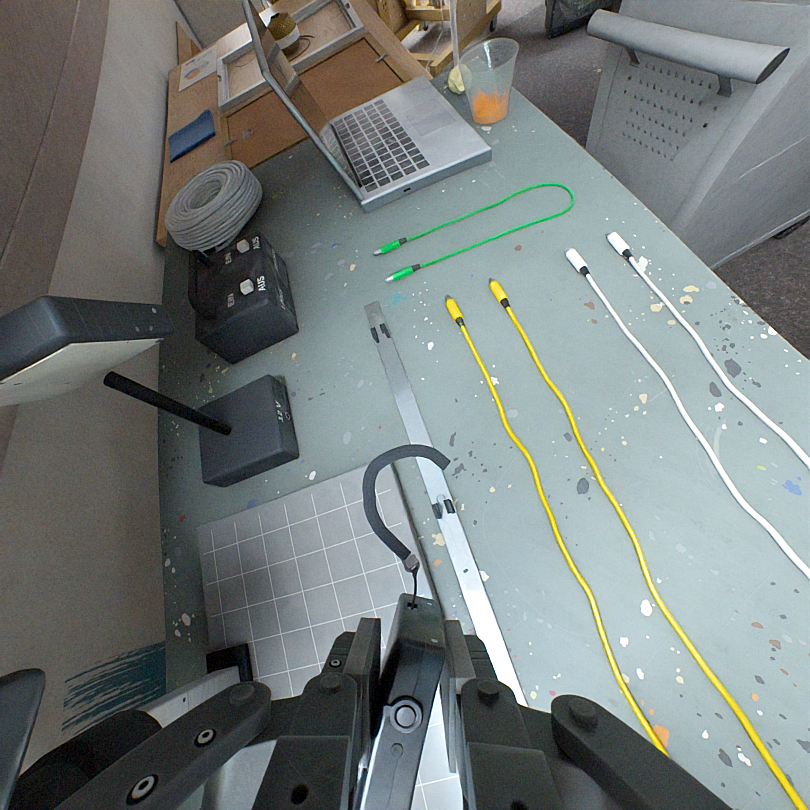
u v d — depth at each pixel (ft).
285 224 1.694
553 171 1.353
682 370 0.949
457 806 0.709
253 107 2.665
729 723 0.683
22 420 1.245
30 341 0.522
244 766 0.205
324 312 1.397
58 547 1.198
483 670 0.291
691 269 1.046
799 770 0.650
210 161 2.592
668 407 0.926
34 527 1.157
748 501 0.797
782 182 2.460
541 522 0.921
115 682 1.200
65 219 1.751
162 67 3.848
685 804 0.169
